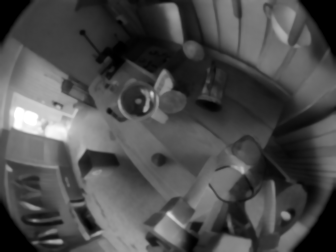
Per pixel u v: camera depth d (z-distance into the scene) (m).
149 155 0.425
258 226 0.248
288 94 0.220
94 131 1.940
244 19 0.170
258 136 0.289
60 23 0.302
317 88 0.088
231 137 0.328
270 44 0.168
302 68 0.114
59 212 1.017
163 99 0.356
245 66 0.316
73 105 2.285
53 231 0.509
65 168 1.843
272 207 0.060
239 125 0.326
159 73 0.431
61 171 1.676
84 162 1.302
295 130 0.291
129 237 1.111
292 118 0.275
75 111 2.508
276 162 0.694
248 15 0.144
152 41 0.550
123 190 1.378
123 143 0.488
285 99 0.244
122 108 0.228
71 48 0.506
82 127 2.193
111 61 0.713
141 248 0.980
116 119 0.539
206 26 0.300
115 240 1.162
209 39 0.358
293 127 0.294
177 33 0.368
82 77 0.728
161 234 0.054
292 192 0.216
